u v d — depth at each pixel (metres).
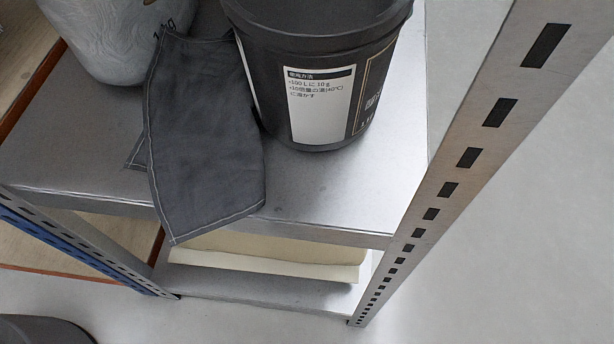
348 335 0.788
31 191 0.367
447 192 0.244
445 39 1.244
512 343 0.773
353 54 0.258
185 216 0.348
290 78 0.283
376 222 0.338
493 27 1.267
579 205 0.926
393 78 0.428
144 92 0.413
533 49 0.141
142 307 0.827
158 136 0.391
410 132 0.388
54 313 0.826
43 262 0.779
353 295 0.729
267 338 0.789
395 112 0.402
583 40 0.136
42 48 0.468
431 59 1.198
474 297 0.821
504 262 0.858
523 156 1.003
